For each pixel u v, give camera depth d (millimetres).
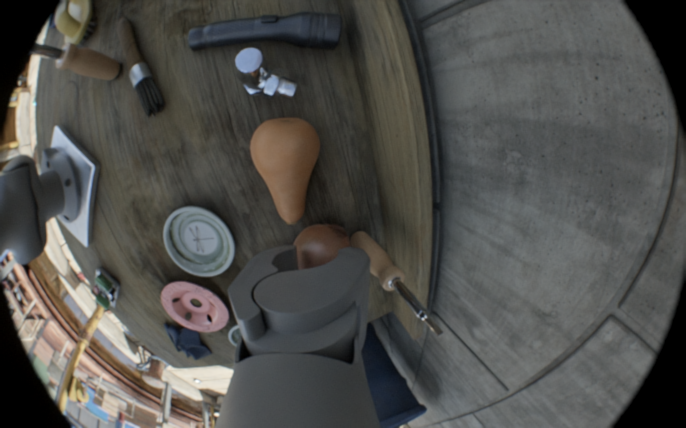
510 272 147
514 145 115
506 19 64
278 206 204
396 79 148
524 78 81
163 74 130
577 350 55
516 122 105
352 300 99
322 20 137
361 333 125
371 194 272
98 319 563
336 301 85
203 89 158
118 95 108
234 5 126
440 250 269
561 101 62
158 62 120
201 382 1385
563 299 84
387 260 212
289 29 139
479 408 196
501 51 86
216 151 188
